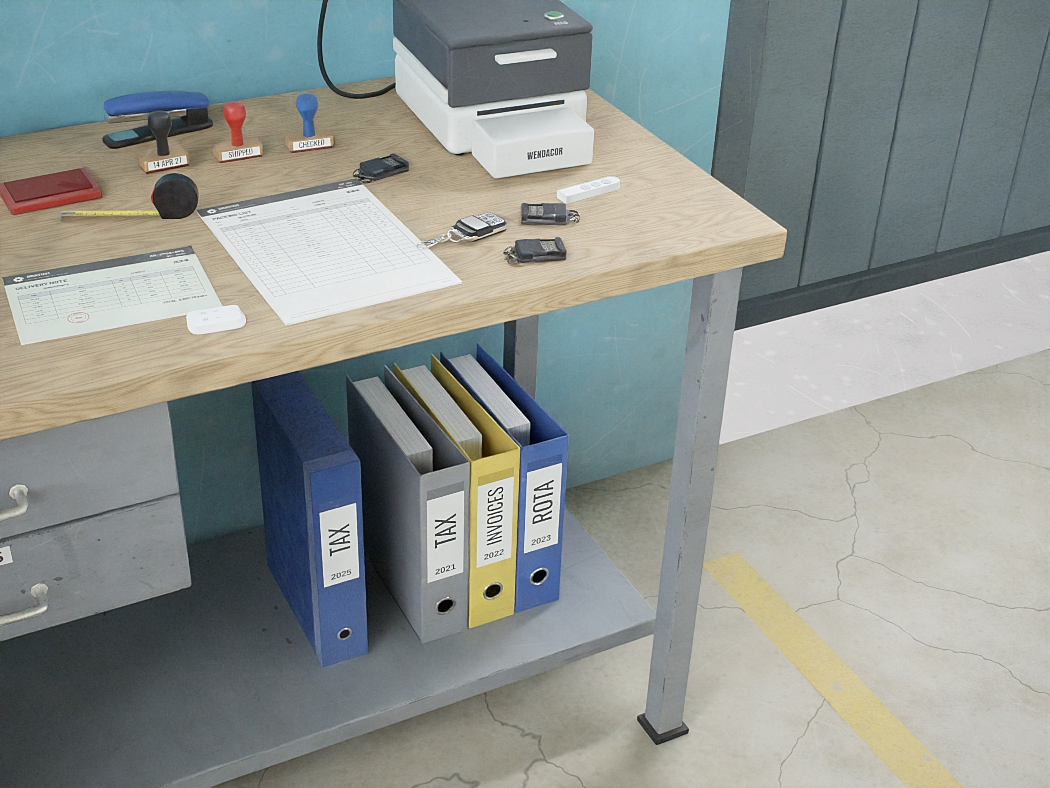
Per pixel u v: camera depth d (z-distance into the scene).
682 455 1.947
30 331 1.482
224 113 1.817
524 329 2.368
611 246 1.681
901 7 3.012
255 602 2.222
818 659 2.393
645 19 2.288
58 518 1.501
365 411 2.140
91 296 1.545
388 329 1.533
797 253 3.249
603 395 2.679
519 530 2.126
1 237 1.656
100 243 1.651
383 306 1.550
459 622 2.169
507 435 2.066
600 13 2.244
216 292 1.565
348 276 1.598
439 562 2.083
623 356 2.651
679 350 2.710
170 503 1.557
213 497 2.386
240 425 2.335
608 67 2.303
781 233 1.729
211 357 1.455
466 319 1.575
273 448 2.066
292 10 2.009
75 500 1.499
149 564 1.587
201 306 1.534
